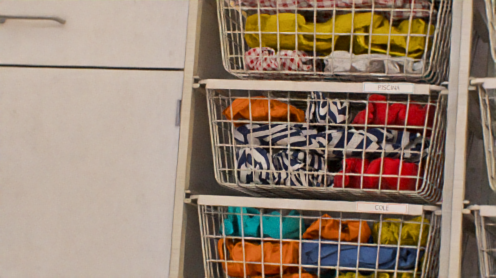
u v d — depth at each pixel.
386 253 2.281
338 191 2.366
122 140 2.447
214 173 2.620
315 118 2.378
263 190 2.473
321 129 2.453
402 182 2.322
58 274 2.444
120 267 2.418
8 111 2.506
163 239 2.406
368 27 2.345
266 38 2.411
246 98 2.352
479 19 2.612
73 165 2.463
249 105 2.349
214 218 2.630
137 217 2.422
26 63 2.510
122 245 2.422
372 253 2.284
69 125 2.474
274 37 2.395
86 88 2.475
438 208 2.249
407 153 2.356
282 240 2.314
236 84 2.333
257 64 2.403
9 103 2.508
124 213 2.429
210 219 2.606
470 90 2.213
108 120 2.458
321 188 2.337
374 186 2.333
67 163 2.466
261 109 2.362
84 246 2.439
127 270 2.414
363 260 2.287
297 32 2.360
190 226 2.493
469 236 2.829
